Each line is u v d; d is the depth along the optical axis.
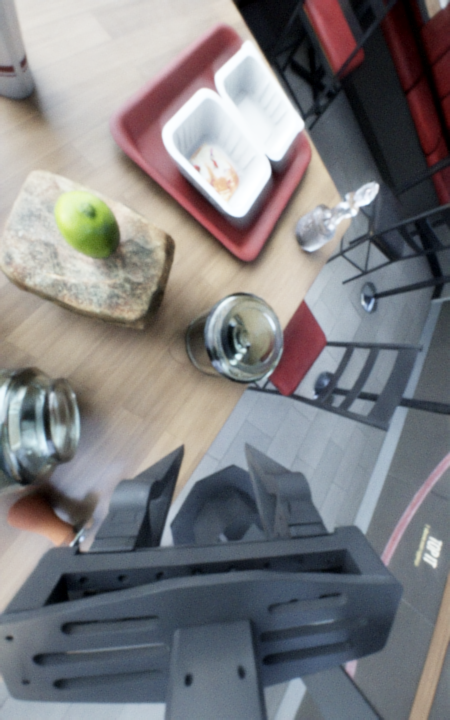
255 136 0.358
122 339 0.302
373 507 1.952
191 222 0.350
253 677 0.054
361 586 0.069
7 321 0.239
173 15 0.322
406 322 2.466
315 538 0.088
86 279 0.210
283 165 0.449
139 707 1.000
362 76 1.600
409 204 2.110
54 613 0.057
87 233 0.160
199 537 0.326
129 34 0.291
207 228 0.344
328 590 0.067
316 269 0.516
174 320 0.340
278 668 0.073
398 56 1.418
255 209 0.414
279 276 0.454
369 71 1.560
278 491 0.107
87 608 0.058
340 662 0.077
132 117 0.284
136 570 0.075
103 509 0.294
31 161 0.244
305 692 1.494
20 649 0.058
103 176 0.283
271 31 1.331
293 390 0.878
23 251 0.189
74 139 0.265
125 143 0.278
